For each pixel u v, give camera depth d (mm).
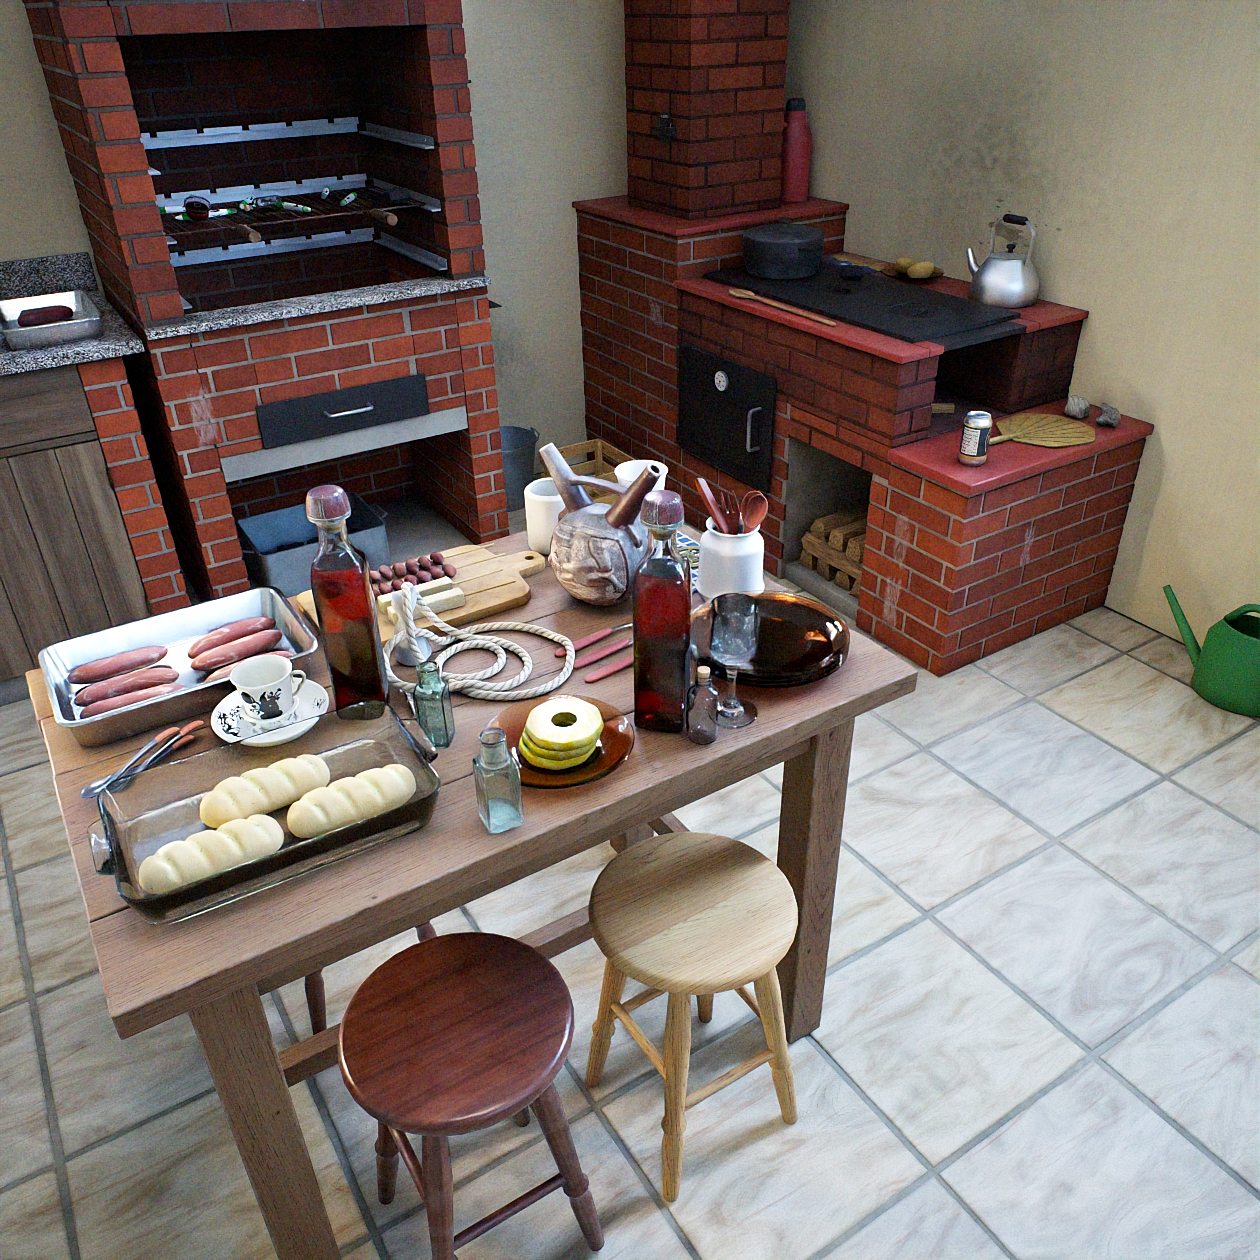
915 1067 1767
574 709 1284
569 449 3686
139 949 1036
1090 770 2422
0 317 2625
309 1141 1675
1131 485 2847
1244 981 1903
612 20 3385
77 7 2153
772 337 2915
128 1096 1752
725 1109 1708
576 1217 1478
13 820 2352
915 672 1428
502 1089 1233
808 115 3474
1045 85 2732
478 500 3180
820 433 2867
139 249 2403
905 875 2148
